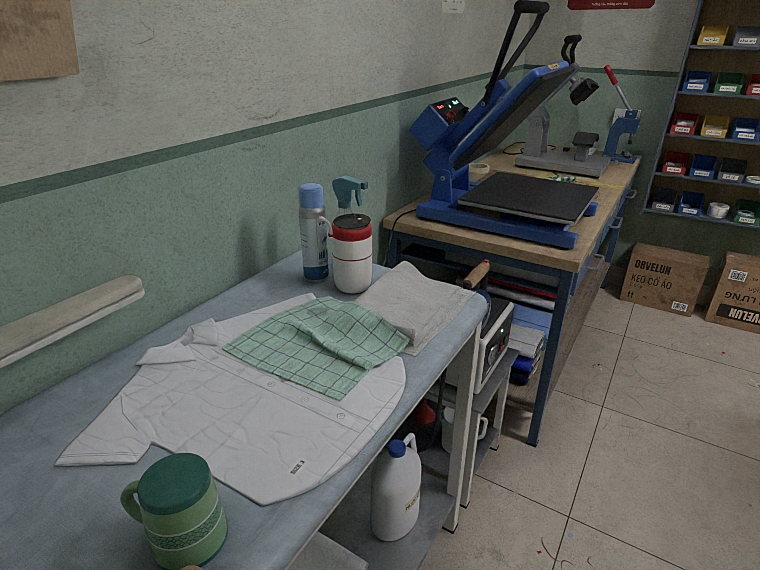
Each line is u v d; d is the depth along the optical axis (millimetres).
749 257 2493
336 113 1407
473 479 1713
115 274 948
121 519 638
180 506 536
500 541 1511
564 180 2057
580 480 1711
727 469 1756
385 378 883
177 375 888
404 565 1272
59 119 795
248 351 945
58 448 742
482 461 1783
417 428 1774
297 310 1077
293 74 1221
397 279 1166
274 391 851
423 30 1706
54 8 736
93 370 906
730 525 1562
